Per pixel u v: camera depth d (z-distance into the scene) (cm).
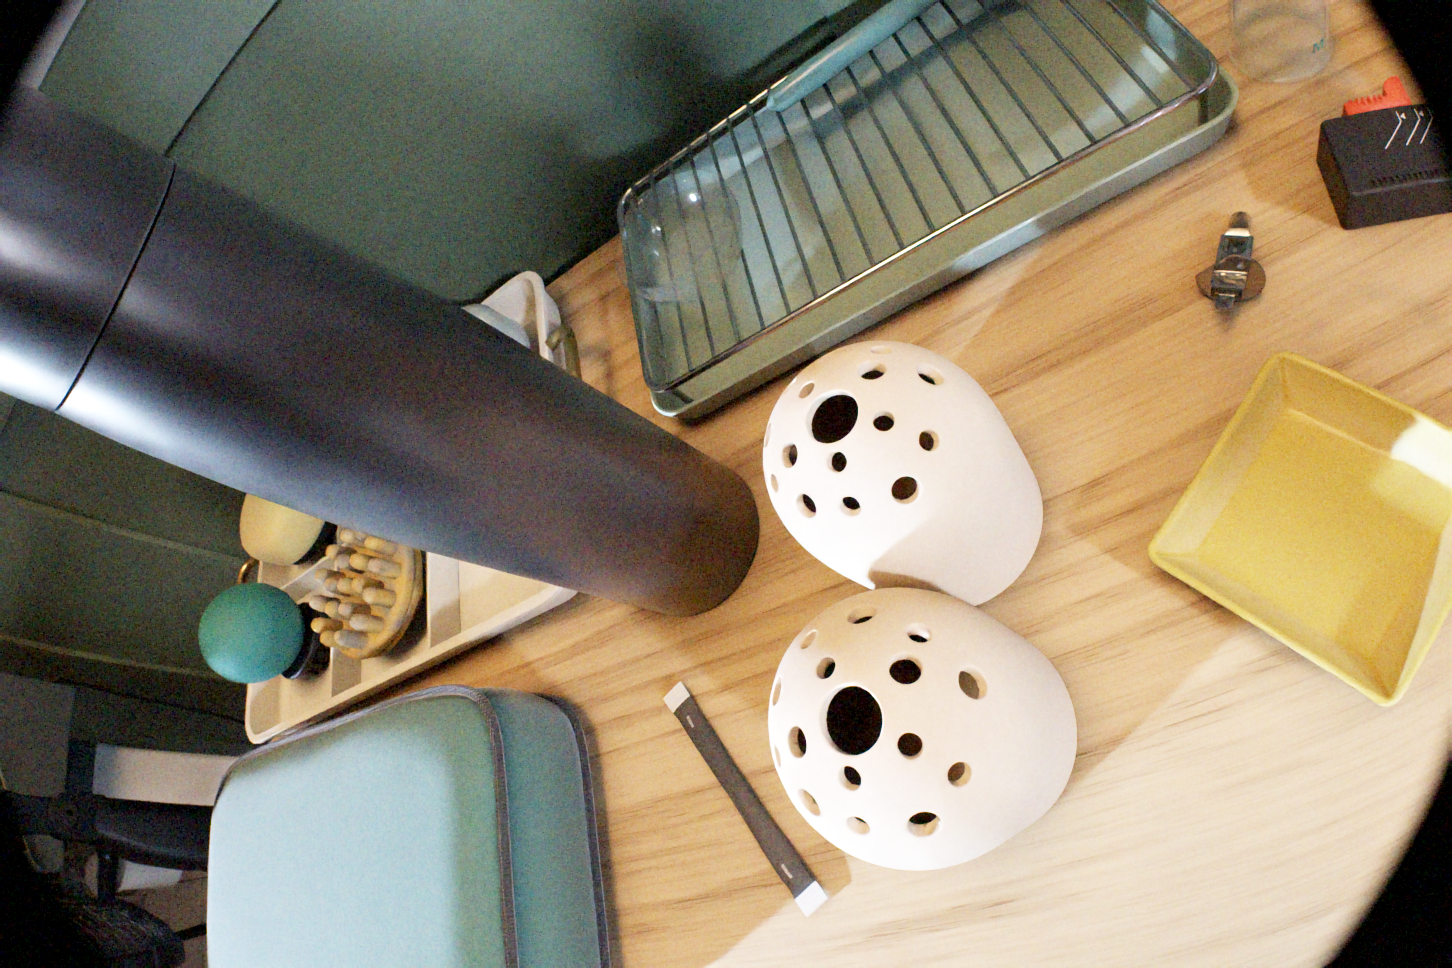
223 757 109.5
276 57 35.8
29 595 79.2
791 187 39.1
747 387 35.0
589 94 42.4
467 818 27.6
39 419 54.3
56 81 31.6
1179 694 21.6
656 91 43.1
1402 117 20.3
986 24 35.1
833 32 41.8
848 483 19.4
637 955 29.0
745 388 35.0
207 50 33.5
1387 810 16.9
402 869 28.3
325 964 29.2
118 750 95.8
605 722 34.2
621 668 34.8
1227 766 20.1
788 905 26.3
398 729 31.8
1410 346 20.4
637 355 42.1
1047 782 18.2
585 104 42.9
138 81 33.6
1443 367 19.5
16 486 60.9
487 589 42.1
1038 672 18.9
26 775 77.5
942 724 15.9
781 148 40.6
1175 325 25.4
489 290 54.5
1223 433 21.6
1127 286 27.0
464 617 42.5
